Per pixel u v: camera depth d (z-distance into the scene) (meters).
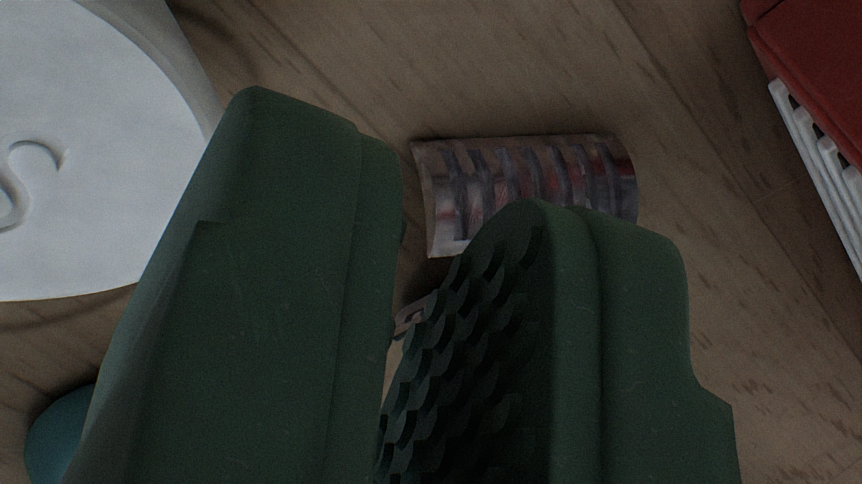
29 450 0.303
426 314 0.146
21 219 0.239
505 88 0.316
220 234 0.112
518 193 0.317
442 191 0.306
